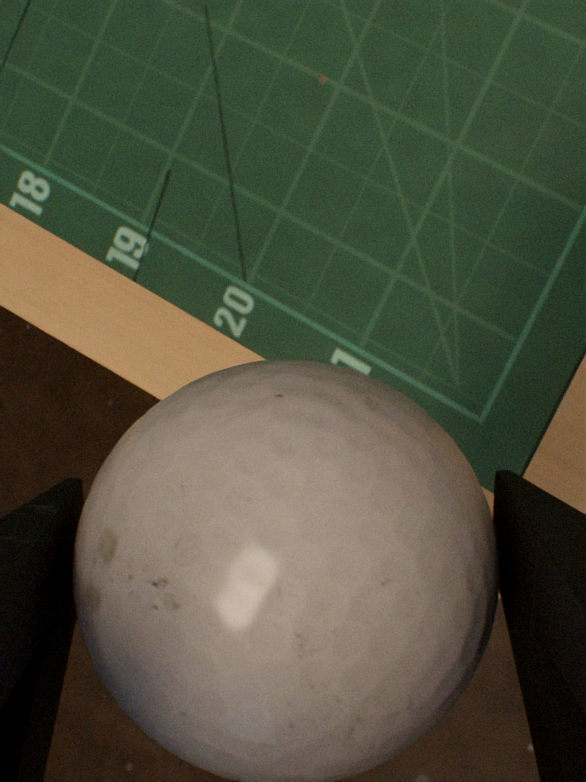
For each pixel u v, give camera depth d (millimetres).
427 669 150
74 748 1586
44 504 165
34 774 155
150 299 317
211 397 155
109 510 154
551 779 153
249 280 304
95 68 316
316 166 297
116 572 151
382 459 150
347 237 296
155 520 149
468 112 285
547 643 153
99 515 155
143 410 1534
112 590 151
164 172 311
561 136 278
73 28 318
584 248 277
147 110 312
